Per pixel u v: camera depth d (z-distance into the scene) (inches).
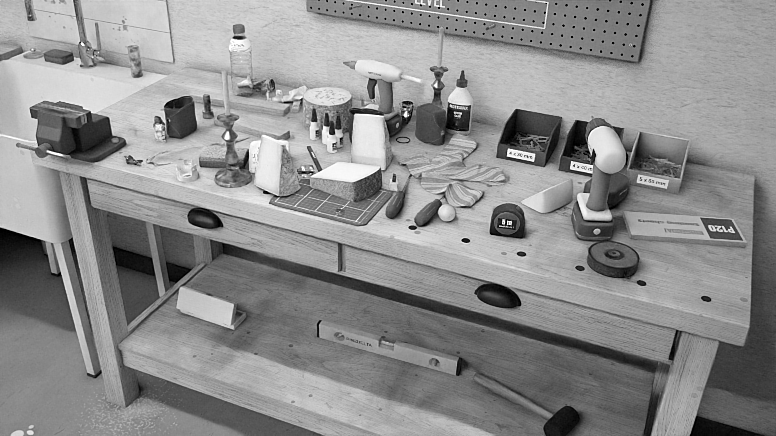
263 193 69.74
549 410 83.20
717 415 91.11
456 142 79.65
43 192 84.68
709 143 76.63
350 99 80.82
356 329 94.05
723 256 62.89
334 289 100.97
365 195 68.96
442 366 87.56
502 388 84.12
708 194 71.96
